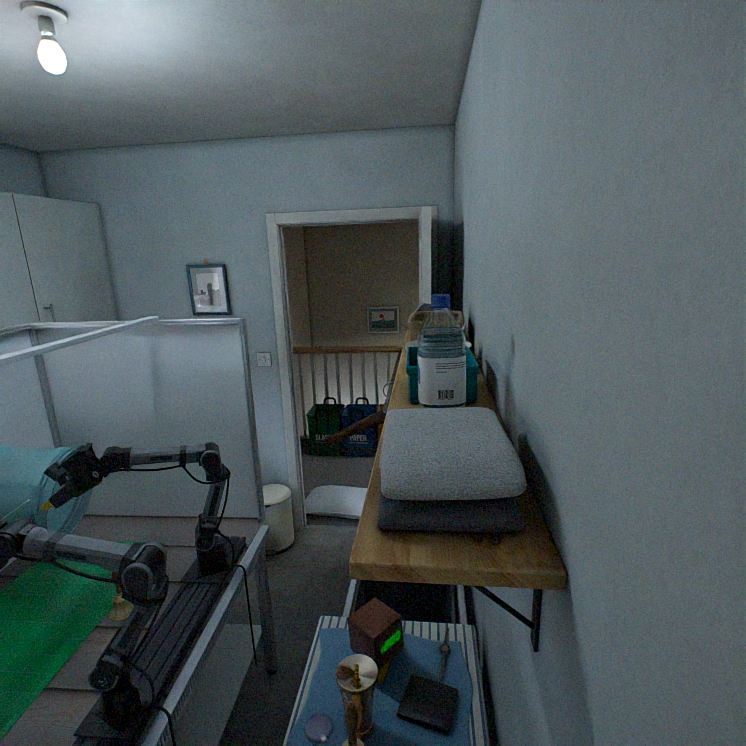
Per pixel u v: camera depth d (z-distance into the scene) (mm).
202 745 1574
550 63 530
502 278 880
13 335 1730
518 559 491
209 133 2426
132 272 2831
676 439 263
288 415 2943
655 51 286
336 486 3422
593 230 394
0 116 2015
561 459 492
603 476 374
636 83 312
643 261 303
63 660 1283
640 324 307
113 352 1809
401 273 5098
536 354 605
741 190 208
